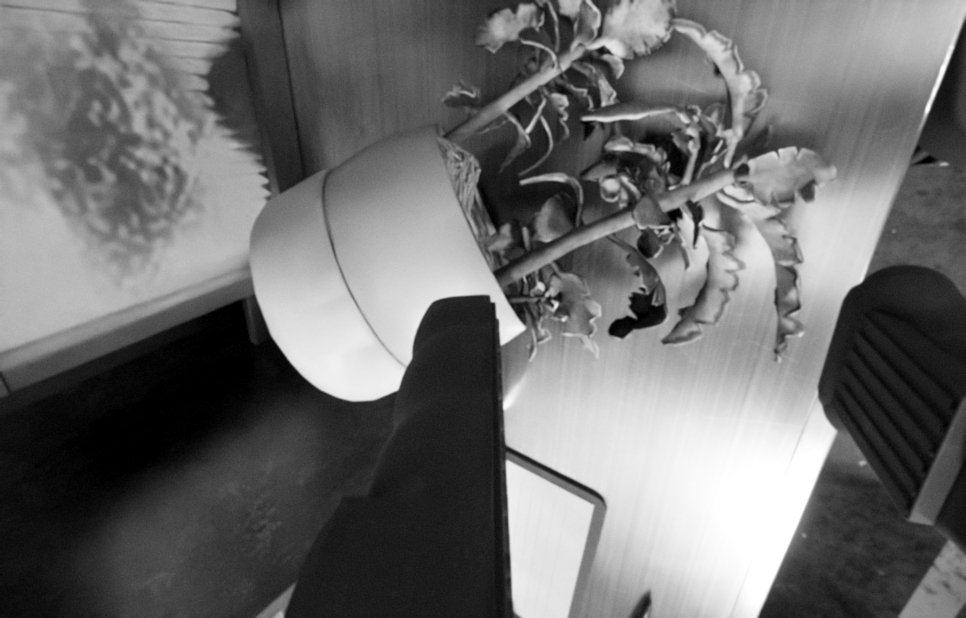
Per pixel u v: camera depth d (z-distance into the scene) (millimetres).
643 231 233
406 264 203
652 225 190
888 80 197
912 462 85
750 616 391
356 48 346
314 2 352
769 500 293
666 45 237
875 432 97
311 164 420
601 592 409
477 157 322
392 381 243
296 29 372
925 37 187
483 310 106
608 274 299
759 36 215
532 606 466
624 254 288
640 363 309
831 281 234
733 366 276
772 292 250
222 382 415
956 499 81
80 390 404
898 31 191
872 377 99
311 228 216
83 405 386
